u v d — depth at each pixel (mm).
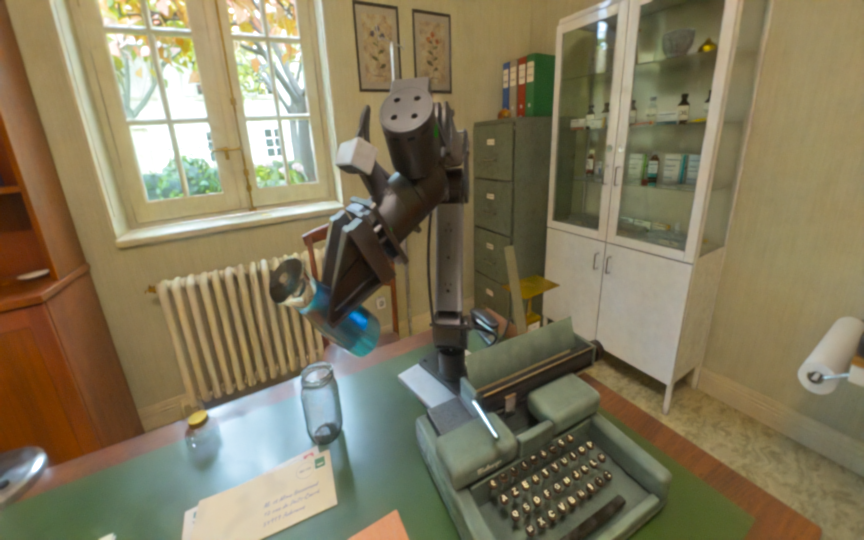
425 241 2482
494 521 462
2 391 1158
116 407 1543
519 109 2306
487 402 555
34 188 1228
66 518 509
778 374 1556
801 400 1494
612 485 499
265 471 579
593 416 568
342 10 1859
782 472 1385
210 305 1684
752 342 1629
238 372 1823
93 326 1474
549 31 2394
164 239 1641
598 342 676
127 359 1693
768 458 1450
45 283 1265
